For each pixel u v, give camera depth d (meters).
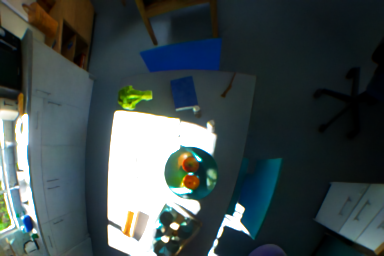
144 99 0.464
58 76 0.601
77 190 1.673
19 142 0.801
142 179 0.691
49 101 0.709
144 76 0.388
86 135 1.427
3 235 1.207
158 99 0.444
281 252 0.944
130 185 0.738
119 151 0.664
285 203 0.858
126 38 0.561
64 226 1.673
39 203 1.198
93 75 0.918
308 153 0.544
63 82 0.681
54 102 0.757
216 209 0.597
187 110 0.429
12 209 1.244
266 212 0.435
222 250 1.389
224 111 0.365
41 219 1.290
